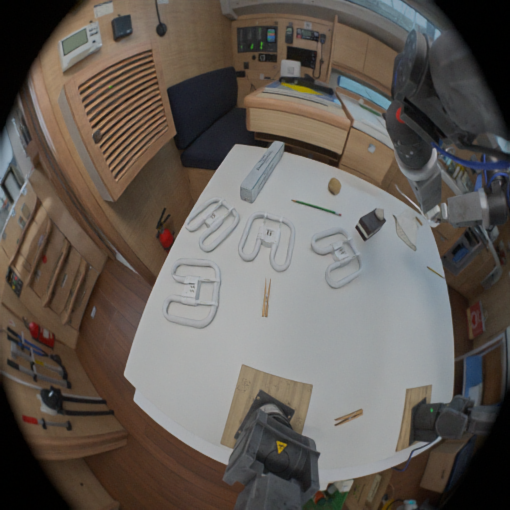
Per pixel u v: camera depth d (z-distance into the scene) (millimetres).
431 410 119
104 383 706
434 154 83
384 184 819
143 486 366
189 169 916
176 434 211
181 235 426
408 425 160
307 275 370
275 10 505
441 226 687
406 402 194
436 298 311
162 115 529
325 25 515
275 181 524
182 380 265
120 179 404
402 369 243
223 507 411
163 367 273
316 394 253
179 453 591
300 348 298
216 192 502
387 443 163
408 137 86
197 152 821
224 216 430
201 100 751
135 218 653
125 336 917
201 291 353
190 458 586
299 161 591
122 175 407
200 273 373
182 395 250
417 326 284
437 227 722
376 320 310
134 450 516
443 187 511
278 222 441
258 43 791
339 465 169
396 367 249
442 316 277
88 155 251
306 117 547
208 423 229
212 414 238
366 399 232
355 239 418
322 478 162
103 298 1039
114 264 1205
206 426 225
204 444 208
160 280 364
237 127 956
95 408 491
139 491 322
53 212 572
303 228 432
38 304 392
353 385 251
